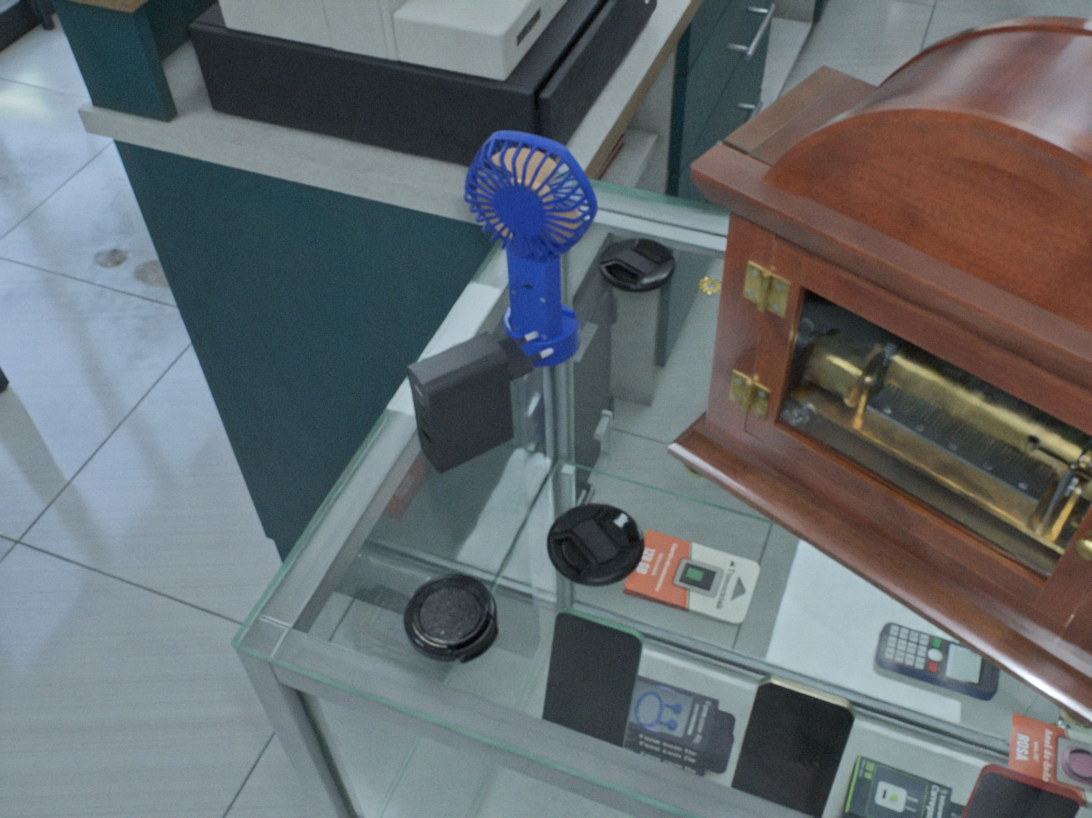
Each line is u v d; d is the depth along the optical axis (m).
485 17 0.955
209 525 1.855
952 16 2.971
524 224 0.675
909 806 1.186
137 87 1.098
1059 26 0.470
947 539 0.577
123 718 1.617
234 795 1.533
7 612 1.746
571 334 0.759
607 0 1.168
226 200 1.156
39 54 2.947
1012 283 0.454
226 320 1.318
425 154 1.056
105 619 1.734
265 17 1.019
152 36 1.063
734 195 0.515
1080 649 0.555
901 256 0.475
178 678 1.660
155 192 1.192
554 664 0.899
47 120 2.725
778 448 0.635
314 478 1.516
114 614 1.740
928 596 0.601
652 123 1.567
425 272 1.119
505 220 0.680
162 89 1.096
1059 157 0.402
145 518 1.869
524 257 0.696
